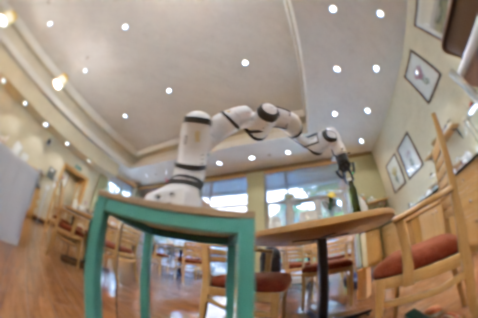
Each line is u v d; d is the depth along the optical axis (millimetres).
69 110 2787
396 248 2011
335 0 1161
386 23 1157
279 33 2426
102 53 2205
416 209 339
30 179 607
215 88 3617
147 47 2466
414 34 941
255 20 2215
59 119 2426
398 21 1016
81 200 3509
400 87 1940
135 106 3854
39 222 1619
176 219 304
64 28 1092
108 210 273
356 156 4107
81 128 3165
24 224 778
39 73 1342
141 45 2385
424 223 1189
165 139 5177
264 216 4144
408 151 2160
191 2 1798
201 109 4165
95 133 3931
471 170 441
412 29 919
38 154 1972
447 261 168
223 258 1025
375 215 525
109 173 4490
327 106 2894
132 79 3091
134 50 2440
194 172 521
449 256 174
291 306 1217
